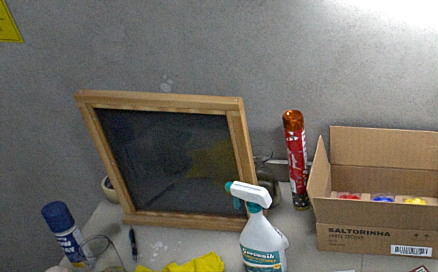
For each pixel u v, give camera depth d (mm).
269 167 1482
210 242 1339
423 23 1171
